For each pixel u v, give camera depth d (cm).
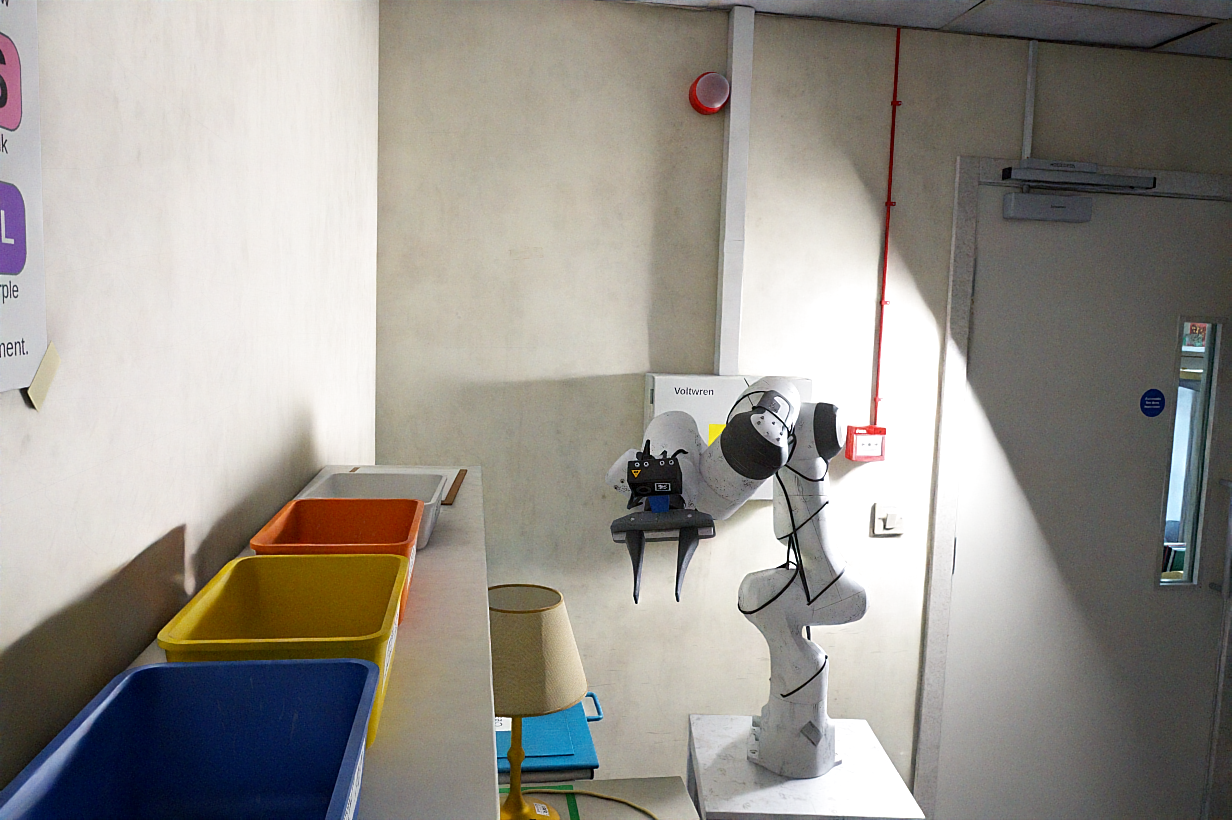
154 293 63.4
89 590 53.3
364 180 181.9
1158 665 250.8
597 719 183.8
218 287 79.3
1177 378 242.4
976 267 230.4
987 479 236.8
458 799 43.2
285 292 107.7
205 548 76.8
